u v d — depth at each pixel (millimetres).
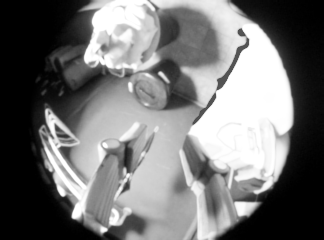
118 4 303
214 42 765
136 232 429
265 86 212
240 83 333
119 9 267
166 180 783
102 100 1209
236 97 342
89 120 1001
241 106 327
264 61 171
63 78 833
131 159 53
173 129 1118
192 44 901
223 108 439
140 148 74
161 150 952
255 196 614
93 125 976
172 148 981
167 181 778
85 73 1115
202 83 1218
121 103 1227
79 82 1091
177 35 843
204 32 733
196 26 718
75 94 1200
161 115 1209
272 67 148
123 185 422
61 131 822
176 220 548
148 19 340
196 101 1463
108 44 319
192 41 874
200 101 1447
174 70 1110
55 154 513
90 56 337
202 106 1420
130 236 386
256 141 276
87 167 704
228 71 557
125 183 439
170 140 1032
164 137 1043
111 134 961
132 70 1587
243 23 418
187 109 1340
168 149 969
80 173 646
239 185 689
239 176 735
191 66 1117
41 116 816
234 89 380
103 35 294
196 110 1358
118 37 318
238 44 630
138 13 290
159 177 792
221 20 536
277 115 231
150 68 918
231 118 393
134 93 1069
